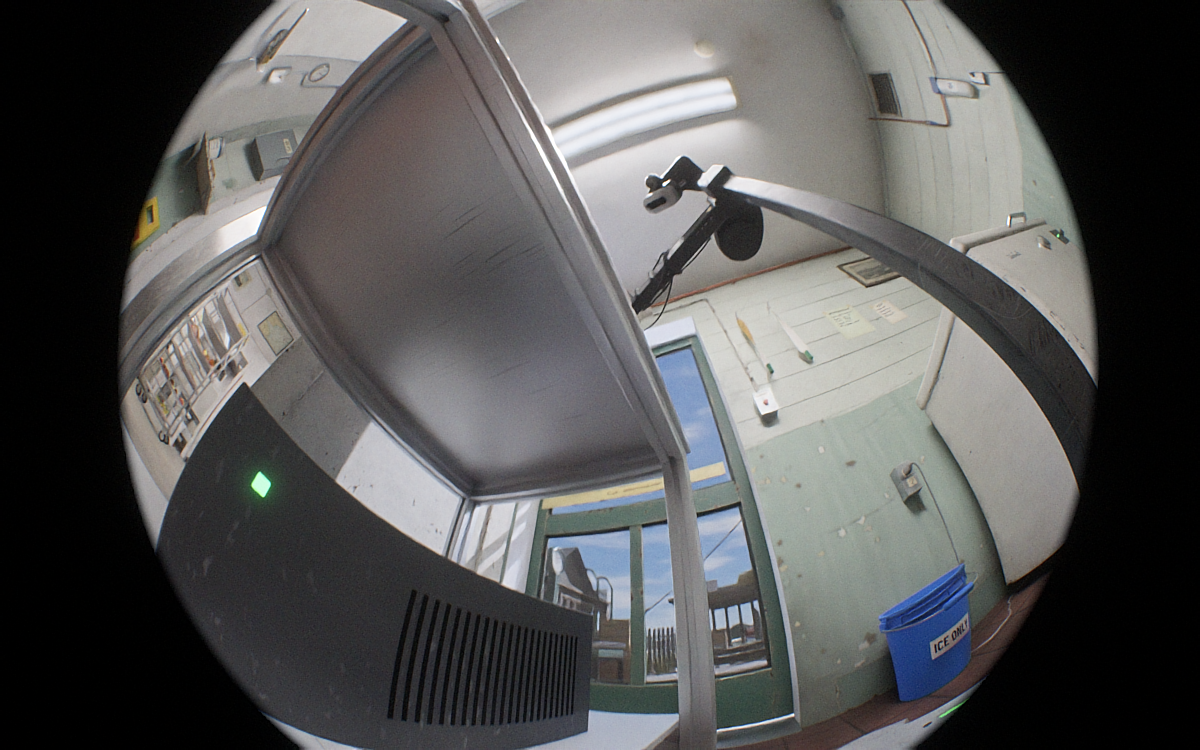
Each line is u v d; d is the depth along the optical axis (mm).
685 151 1519
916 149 858
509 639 164
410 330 429
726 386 1286
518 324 422
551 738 116
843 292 1404
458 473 663
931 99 461
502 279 381
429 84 215
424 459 580
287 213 266
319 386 553
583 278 345
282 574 54
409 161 275
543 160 257
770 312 1553
